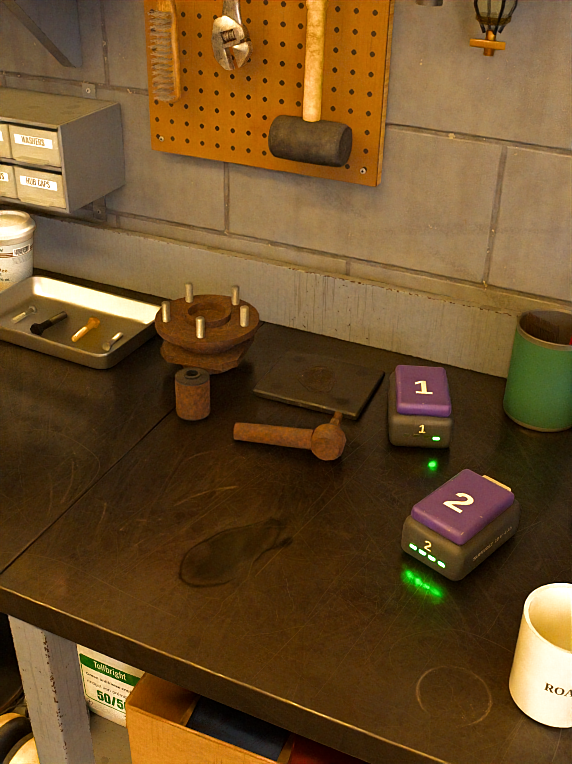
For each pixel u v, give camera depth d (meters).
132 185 1.403
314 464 1.063
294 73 1.176
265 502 1.000
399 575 0.904
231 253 1.350
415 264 1.260
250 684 0.782
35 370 1.236
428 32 1.100
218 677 0.792
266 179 1.296
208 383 1.119
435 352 1.272
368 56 1.123
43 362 1.255
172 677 0.823
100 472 1.040
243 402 1.177
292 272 1.311
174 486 1.021
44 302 1.410
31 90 1.391
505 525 0.921
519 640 0.747
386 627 0.843
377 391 1.208
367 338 1.310
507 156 1.132
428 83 1.130
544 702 0.735
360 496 1.013
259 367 1.256
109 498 1.000
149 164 1.371
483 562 0.923
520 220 1.164
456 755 0.724
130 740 1.330
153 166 1.369
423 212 1.217
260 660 0.806
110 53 1.306
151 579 0.892
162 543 0.938
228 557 0.920
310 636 0.832
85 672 1.488
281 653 0.813
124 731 1.518
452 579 0.892
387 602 0.872
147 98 1.316
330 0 1.109
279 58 1.175
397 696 0.774
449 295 1.260
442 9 1.080
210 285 1.386
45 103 1.322
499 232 1.184
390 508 0.996
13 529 0.951
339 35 1.126
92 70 1.334
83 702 1.070
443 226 1.214
